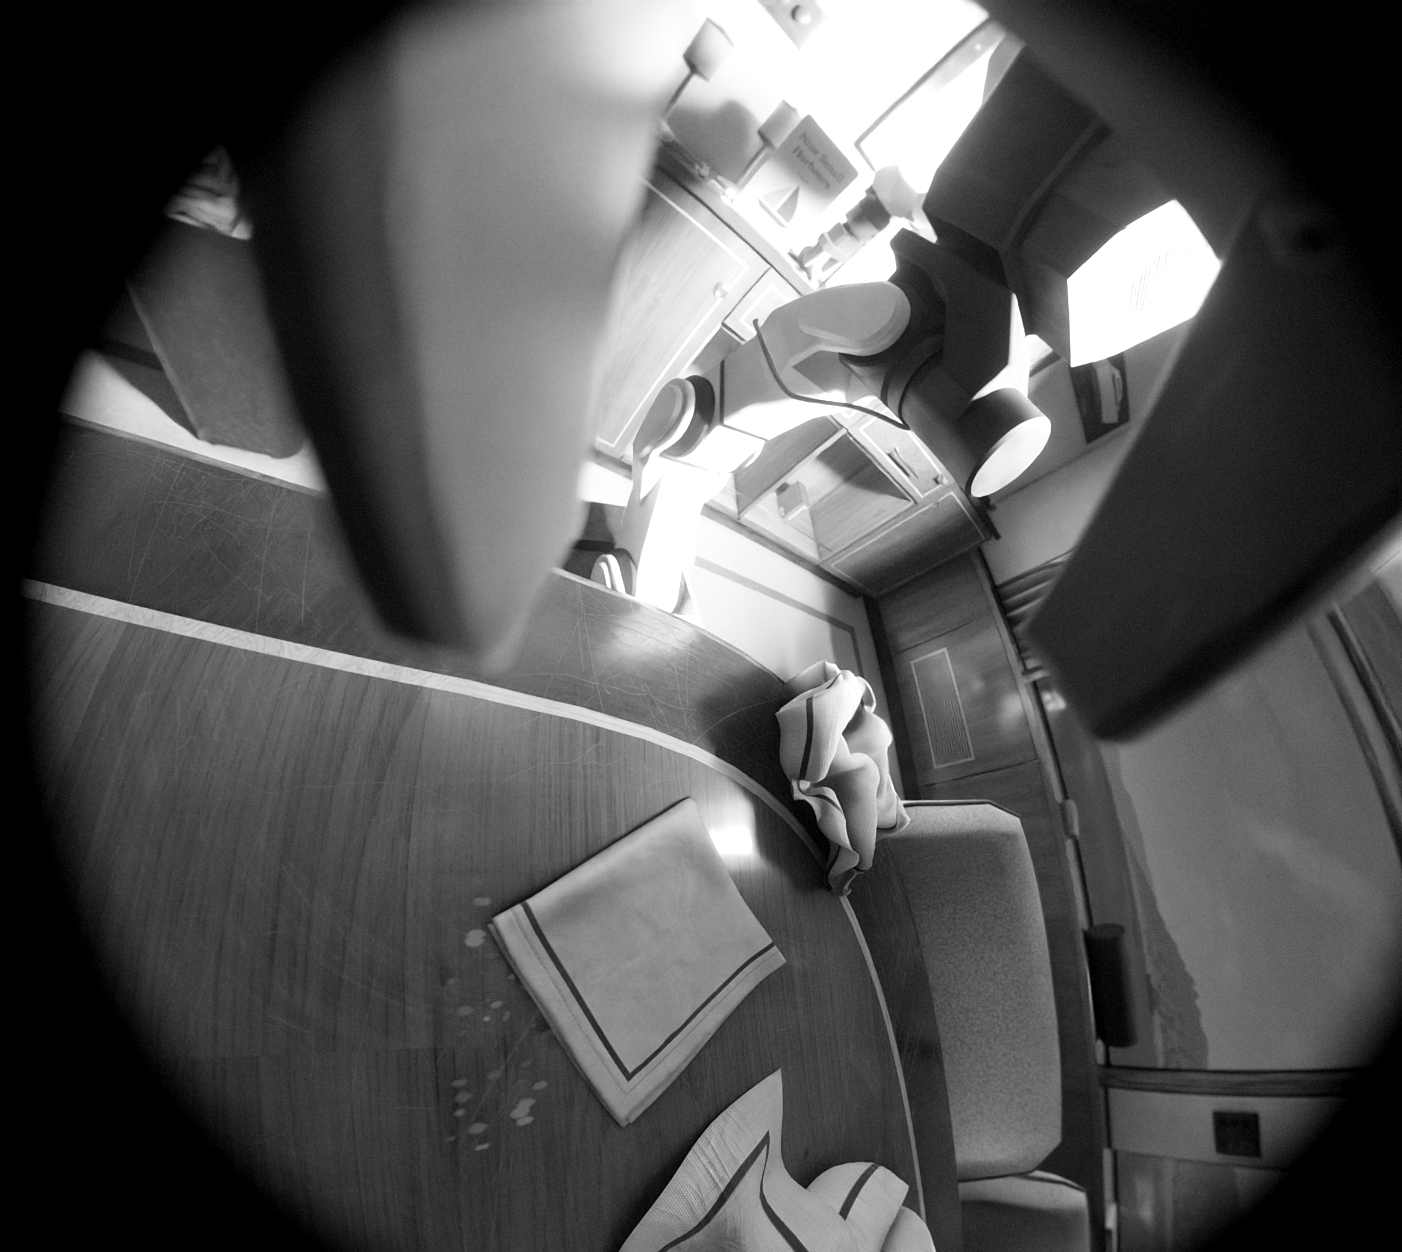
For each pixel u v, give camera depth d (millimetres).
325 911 77
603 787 161
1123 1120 801
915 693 1863
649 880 156
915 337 325
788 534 1646
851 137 582
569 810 147
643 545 699
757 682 254
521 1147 80
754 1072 147
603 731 171
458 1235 53
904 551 1702
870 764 248
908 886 442
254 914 62
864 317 332
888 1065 204
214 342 287
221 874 60
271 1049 51
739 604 1453
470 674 137
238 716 75
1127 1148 742
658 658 207
